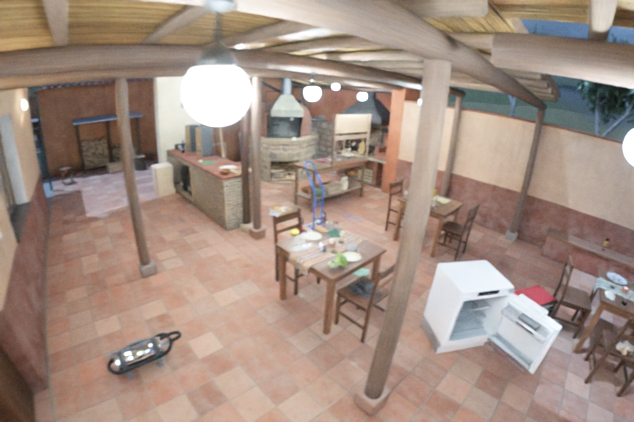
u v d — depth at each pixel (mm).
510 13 990
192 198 6017
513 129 4851
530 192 4868
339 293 2939
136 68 2811
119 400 1965
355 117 6089
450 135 5841
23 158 3446
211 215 5388
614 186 3698
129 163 3114
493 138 5184
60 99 7186
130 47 1611
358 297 2866
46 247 3993
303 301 3464
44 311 2715
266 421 2013
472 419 1983
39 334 2226
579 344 2452
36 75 2125
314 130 9980
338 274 2715
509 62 1001
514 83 2163
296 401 2209
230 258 4252
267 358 2629
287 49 2486
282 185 7573
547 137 4417
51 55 1291
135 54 1640
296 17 694
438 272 2792
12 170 3074
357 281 3120
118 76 2721
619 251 3771
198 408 2048
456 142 5780
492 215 5536
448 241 5059
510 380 2307
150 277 3639
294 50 2444
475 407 2089
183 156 6050
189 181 6243
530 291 3122
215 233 4950
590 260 3920
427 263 4359
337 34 2008
